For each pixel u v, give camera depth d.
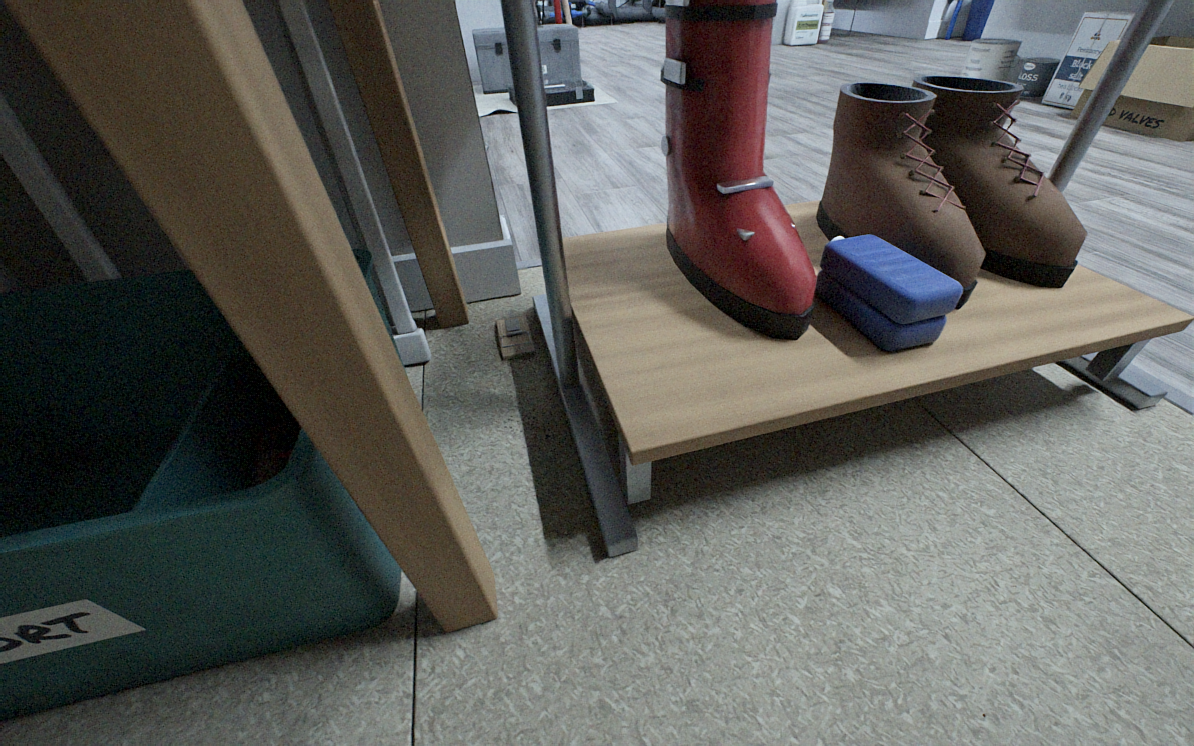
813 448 0.540
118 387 0.516
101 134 0.145
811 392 0.433
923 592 0.414
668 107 0.534
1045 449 0.529
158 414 0.546
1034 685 0.359
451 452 0.553
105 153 0.561
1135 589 0.411
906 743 0.335
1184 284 0.777
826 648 0.383
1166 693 0.353
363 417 0.237
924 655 0.377
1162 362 0.633
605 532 0.443
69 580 0.276
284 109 0.179
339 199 0.658
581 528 0.472
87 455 0.555
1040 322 0.504
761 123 0.490
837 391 0.433
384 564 0.396
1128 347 0.545
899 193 0.536
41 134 0.535
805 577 0.428
